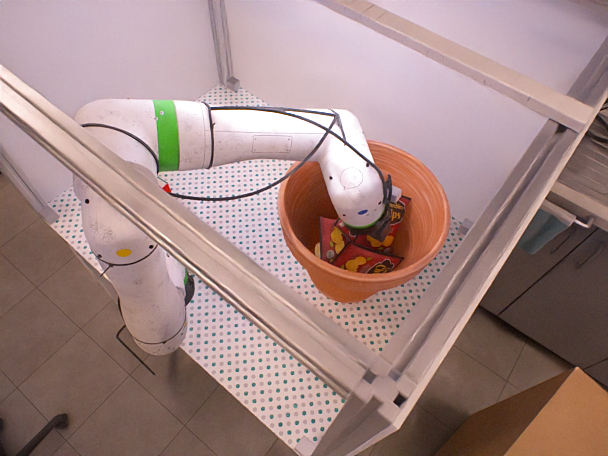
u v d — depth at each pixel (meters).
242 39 1.488
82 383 1.807
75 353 1.872
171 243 0.423
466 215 1.352
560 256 1.480
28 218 2.228
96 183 0.463
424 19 1.012
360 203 0.793
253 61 1.529
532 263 1.585
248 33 1.447
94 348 1.888
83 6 1.098
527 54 0.914
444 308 0.407
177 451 1.688
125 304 0.780
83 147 0.494
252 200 1.400
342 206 0.812
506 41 0.924
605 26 0.789
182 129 0.710
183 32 1.406
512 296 1.781
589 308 1.558
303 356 0.380
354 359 0.374
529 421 1.092
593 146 1.420
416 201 1.090
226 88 1.680
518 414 1.223
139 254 0.631
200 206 1.379
